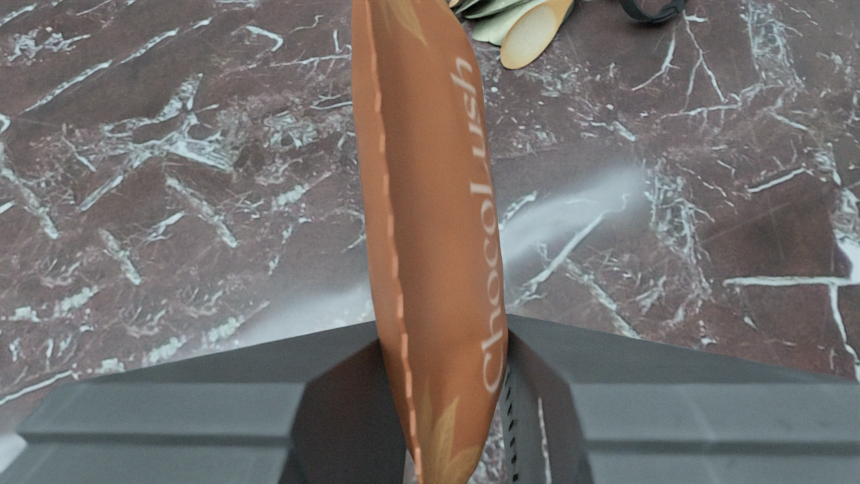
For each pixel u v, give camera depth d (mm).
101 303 279
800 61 337
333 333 79
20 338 272
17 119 327
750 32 347
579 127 319
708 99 326
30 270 287
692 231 291
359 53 57
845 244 286
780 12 353
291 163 312
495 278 64
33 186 308
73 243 293
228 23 357
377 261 61
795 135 315
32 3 367
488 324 60
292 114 326
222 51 347
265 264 287
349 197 302
